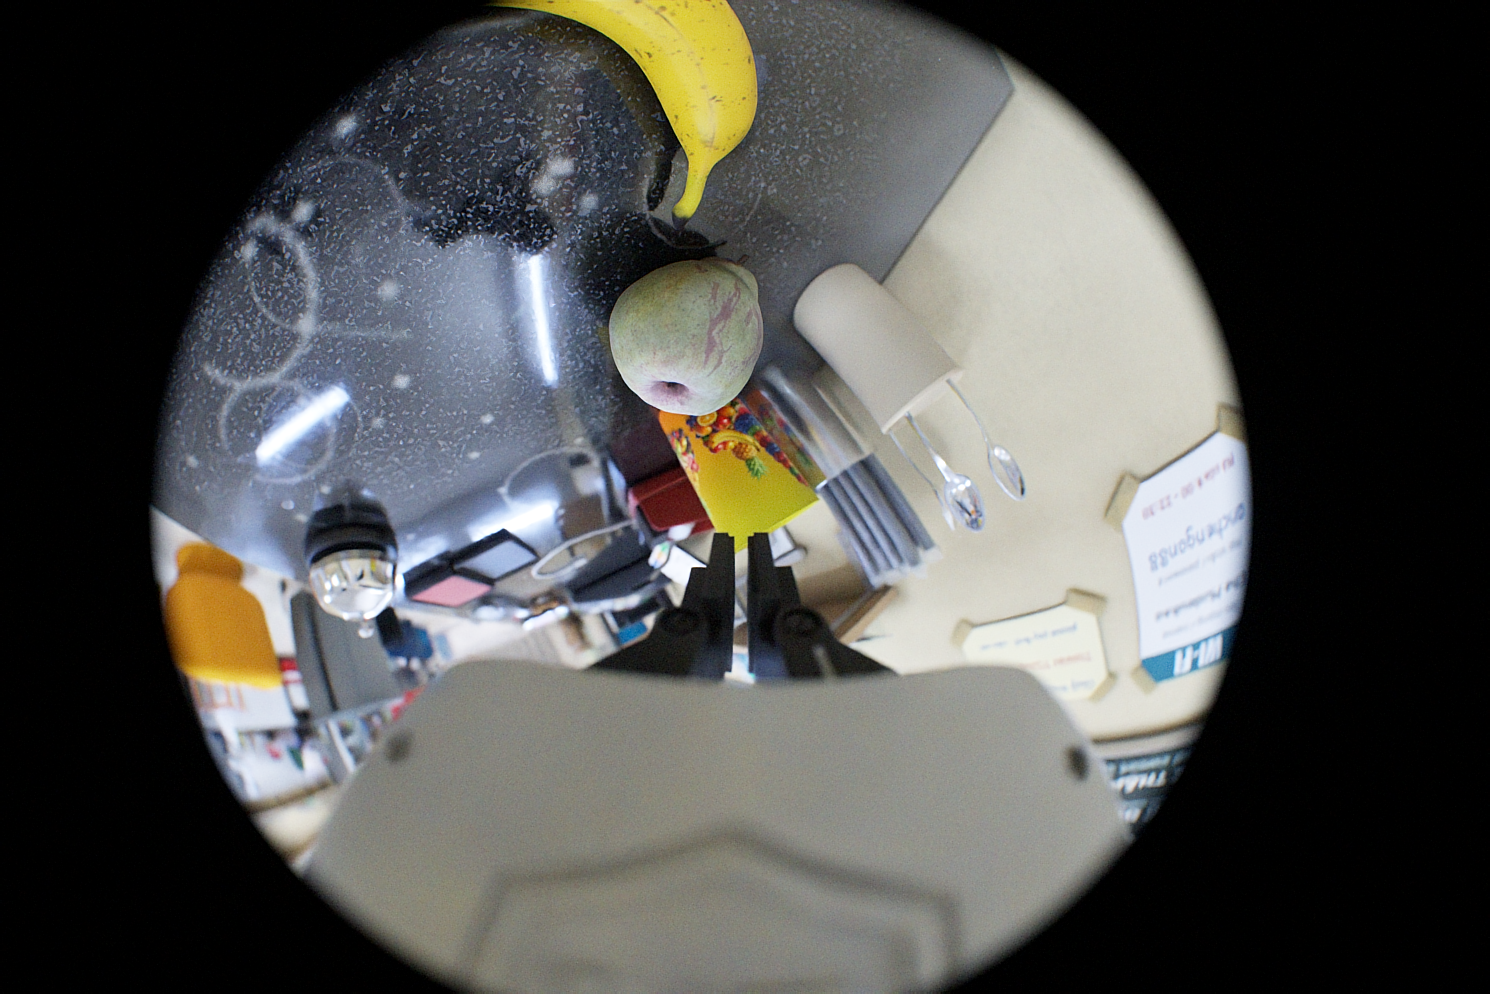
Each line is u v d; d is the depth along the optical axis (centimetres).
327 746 105.2
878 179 10.3
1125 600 9.4
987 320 15.4
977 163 7.6
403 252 5.3
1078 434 12.1
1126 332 5.4
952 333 18.5
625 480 32.8
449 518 20.2
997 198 8.6
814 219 12.7
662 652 5.9
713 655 6.9
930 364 14.9
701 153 6.3
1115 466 9.7
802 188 10.4
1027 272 10.4
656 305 10.1
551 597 62.0
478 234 6.7
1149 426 6.0
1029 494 17.5
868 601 35.8
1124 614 9.3
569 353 14.7
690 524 34.9
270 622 74.1
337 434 8.5
